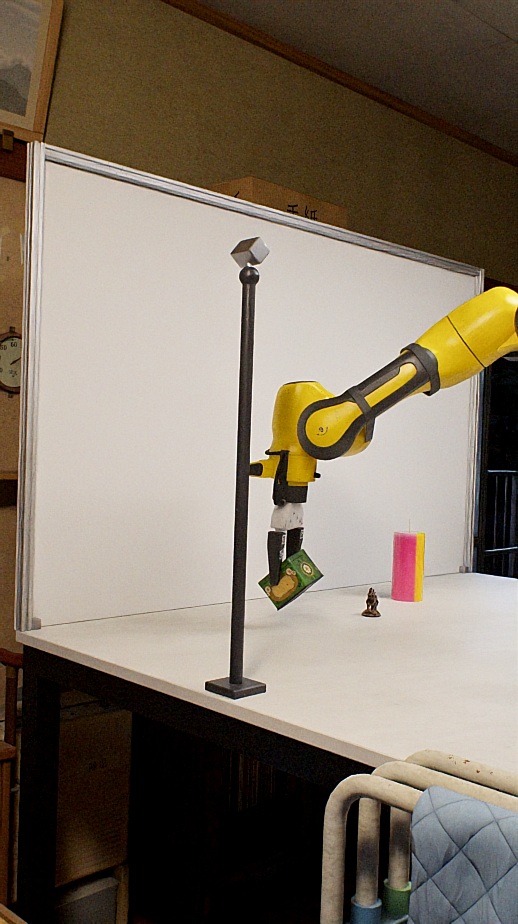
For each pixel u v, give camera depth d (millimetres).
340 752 1049
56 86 2262
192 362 1829
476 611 1915
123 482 1724
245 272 1210
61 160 1588
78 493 1656
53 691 1569
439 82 3049
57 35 2153
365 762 1023
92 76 2335
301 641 1565
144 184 1722
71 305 1631
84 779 2036
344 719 1125
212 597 1892
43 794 1564
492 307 1475
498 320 1472
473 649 1547
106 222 1675
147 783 2335
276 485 1582
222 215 1869
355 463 2193
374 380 1491
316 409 1511
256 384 1955
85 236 1645
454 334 1492
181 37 2534
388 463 2281
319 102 2944
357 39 2748
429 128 3373
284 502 1624
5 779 1721
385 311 2249
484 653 1519
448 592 2159
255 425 1957
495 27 2640
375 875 799
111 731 2083
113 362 1698
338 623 1735
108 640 1522
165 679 1285
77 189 1630
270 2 2537
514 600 2074
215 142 2638
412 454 2348
